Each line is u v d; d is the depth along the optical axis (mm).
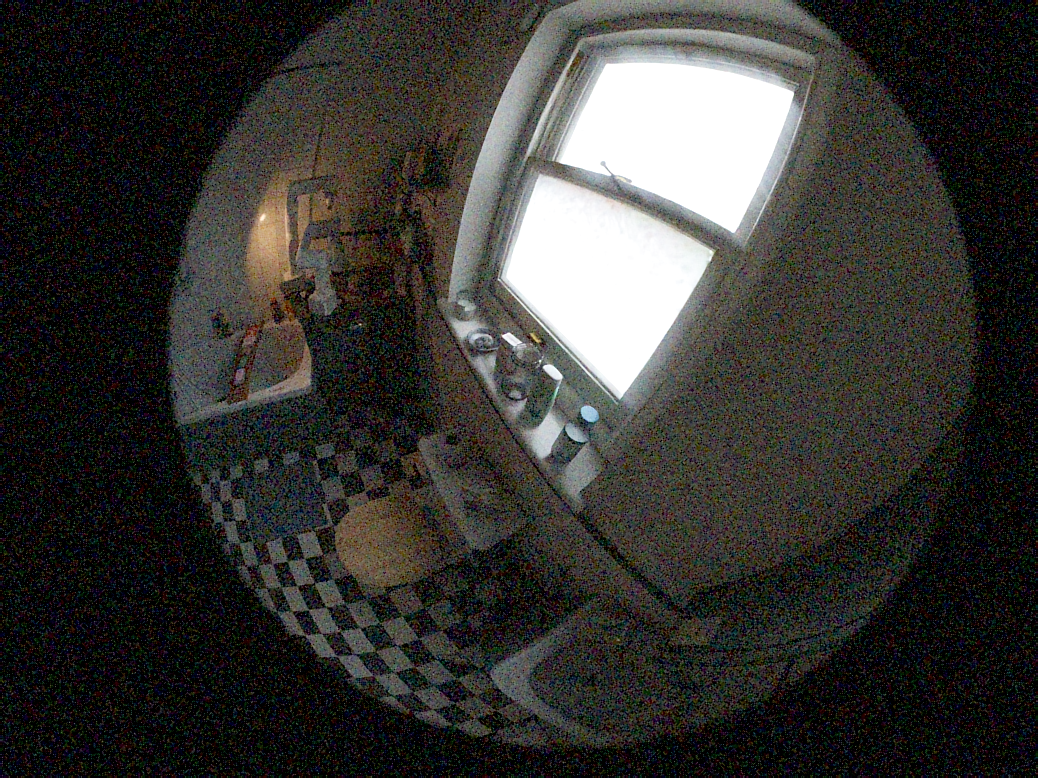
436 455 682
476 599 767
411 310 1196
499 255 730
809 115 132
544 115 488
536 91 452
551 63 395
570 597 574
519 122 506
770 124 232
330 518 692
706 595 235
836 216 120
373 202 1023
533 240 645
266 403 566
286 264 761
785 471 189
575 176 476
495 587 865
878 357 110
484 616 697
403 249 849
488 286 791
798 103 158
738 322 219
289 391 673
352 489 908
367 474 1034
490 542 539
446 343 828
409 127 854
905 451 70
